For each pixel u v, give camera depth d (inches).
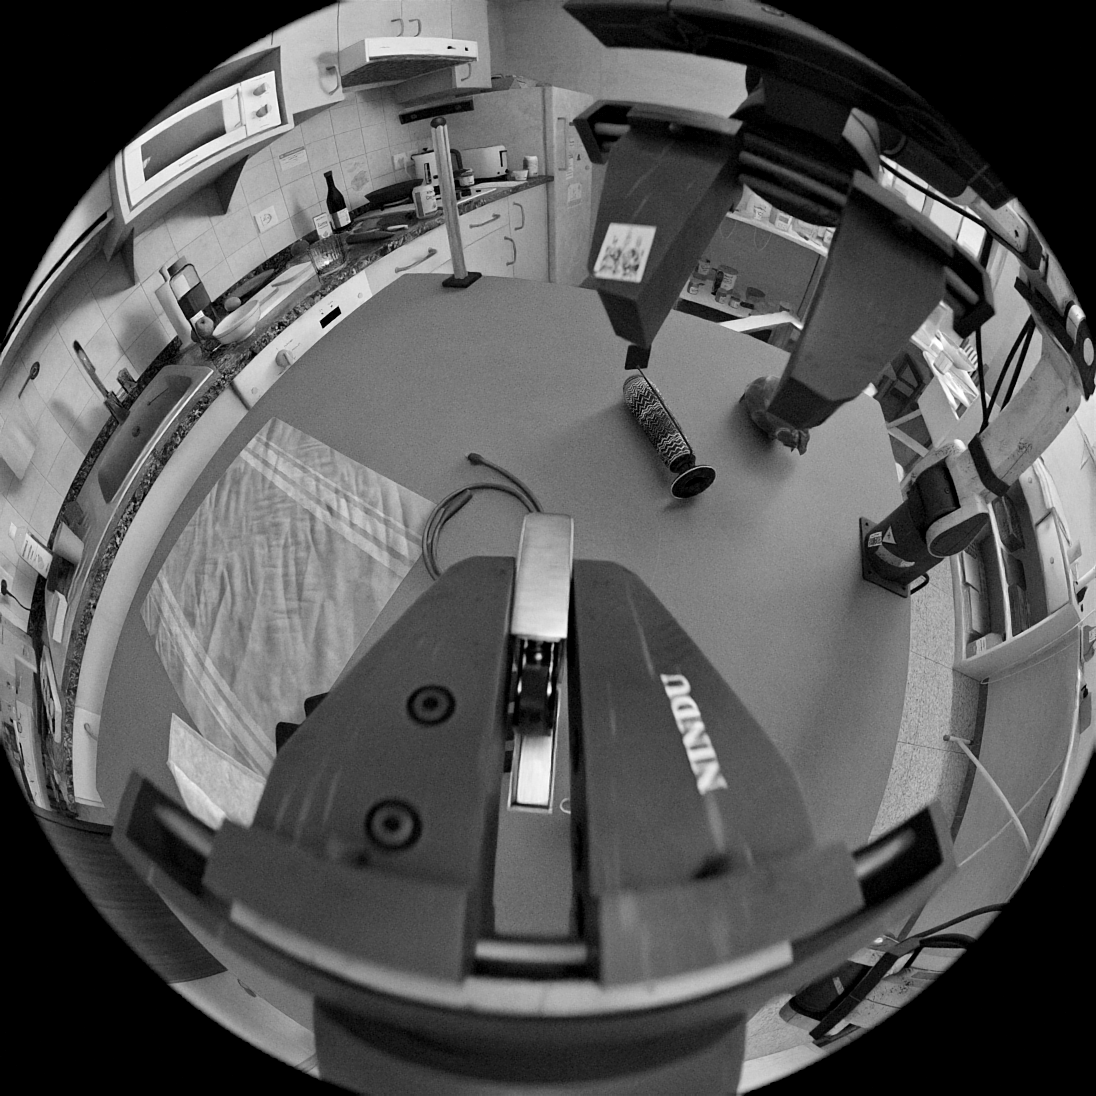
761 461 16.16
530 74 34.11
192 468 20.22
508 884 8.86
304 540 14.65
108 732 8.79
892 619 12.32
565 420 17.25
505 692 2.91
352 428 17.62
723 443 16.62
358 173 33.09
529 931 7.90
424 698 2.17
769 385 14.96
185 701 10.93
